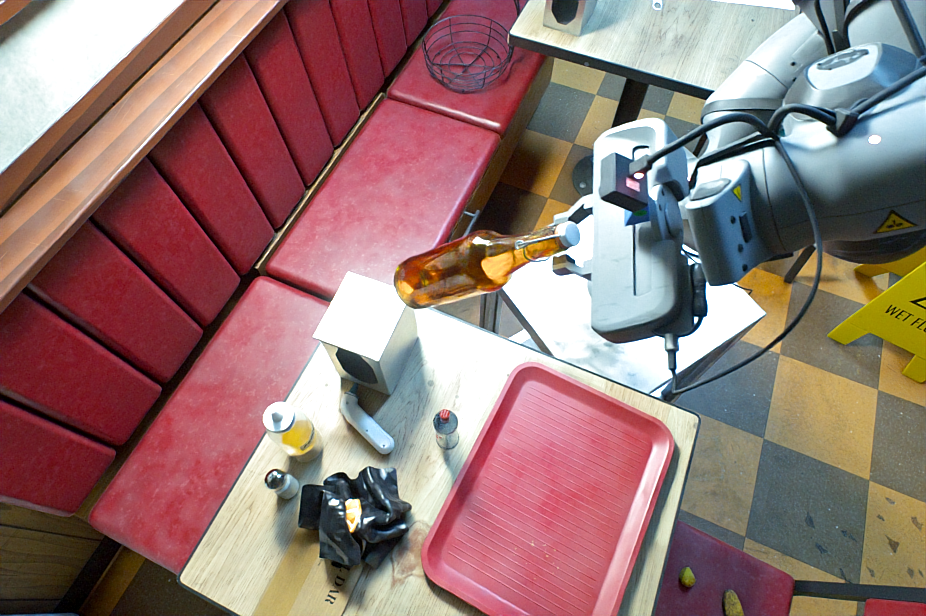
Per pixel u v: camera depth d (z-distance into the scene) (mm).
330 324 908
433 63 1855
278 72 1331
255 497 946
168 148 1110
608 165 425
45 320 987
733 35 1487
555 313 1173
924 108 352
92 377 1120
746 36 1485
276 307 1442
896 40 539
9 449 1004
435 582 866
